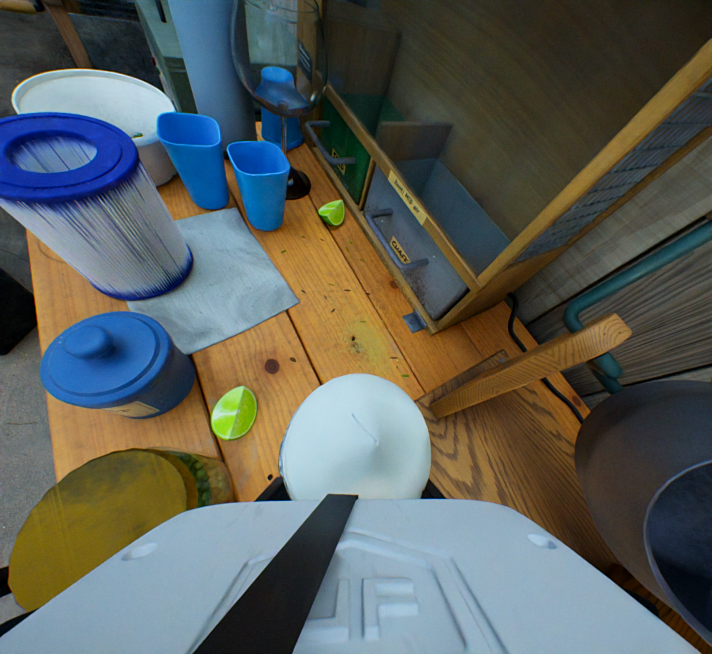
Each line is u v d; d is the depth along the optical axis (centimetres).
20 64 155.1
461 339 40.3
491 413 33.6
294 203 44.3
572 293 39.3
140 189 23.5
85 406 19.2
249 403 27.3
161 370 21.3
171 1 29.7
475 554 5.1
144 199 24.1
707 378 30.4
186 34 31.5
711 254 27.2
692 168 26.4
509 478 30.4
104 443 24.1
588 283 37.2
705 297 28.5
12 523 75.1
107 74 35.6
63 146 22.7
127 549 5.3
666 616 22.2
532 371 20.6
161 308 30.7
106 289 28.6
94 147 22.8
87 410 24.9
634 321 34.2
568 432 37.8
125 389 19.8
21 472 80.1
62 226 21.1
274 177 32.2
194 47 32.3
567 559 5.2
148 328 21.9
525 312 46.6
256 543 5.3
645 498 14.2
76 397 18.8
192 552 5.1
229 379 29.3
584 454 19.2
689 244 15.0
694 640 20.0
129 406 21.8
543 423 35.0
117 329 21.2
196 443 25.9
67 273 29.9
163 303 31.1
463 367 38.1
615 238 33.1
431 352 37.8
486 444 31.5
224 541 5.4
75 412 24.6
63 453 23.1
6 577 41.3
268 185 32.9
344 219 45.6
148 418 25.8
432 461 29.0
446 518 6.5
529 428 34.1
